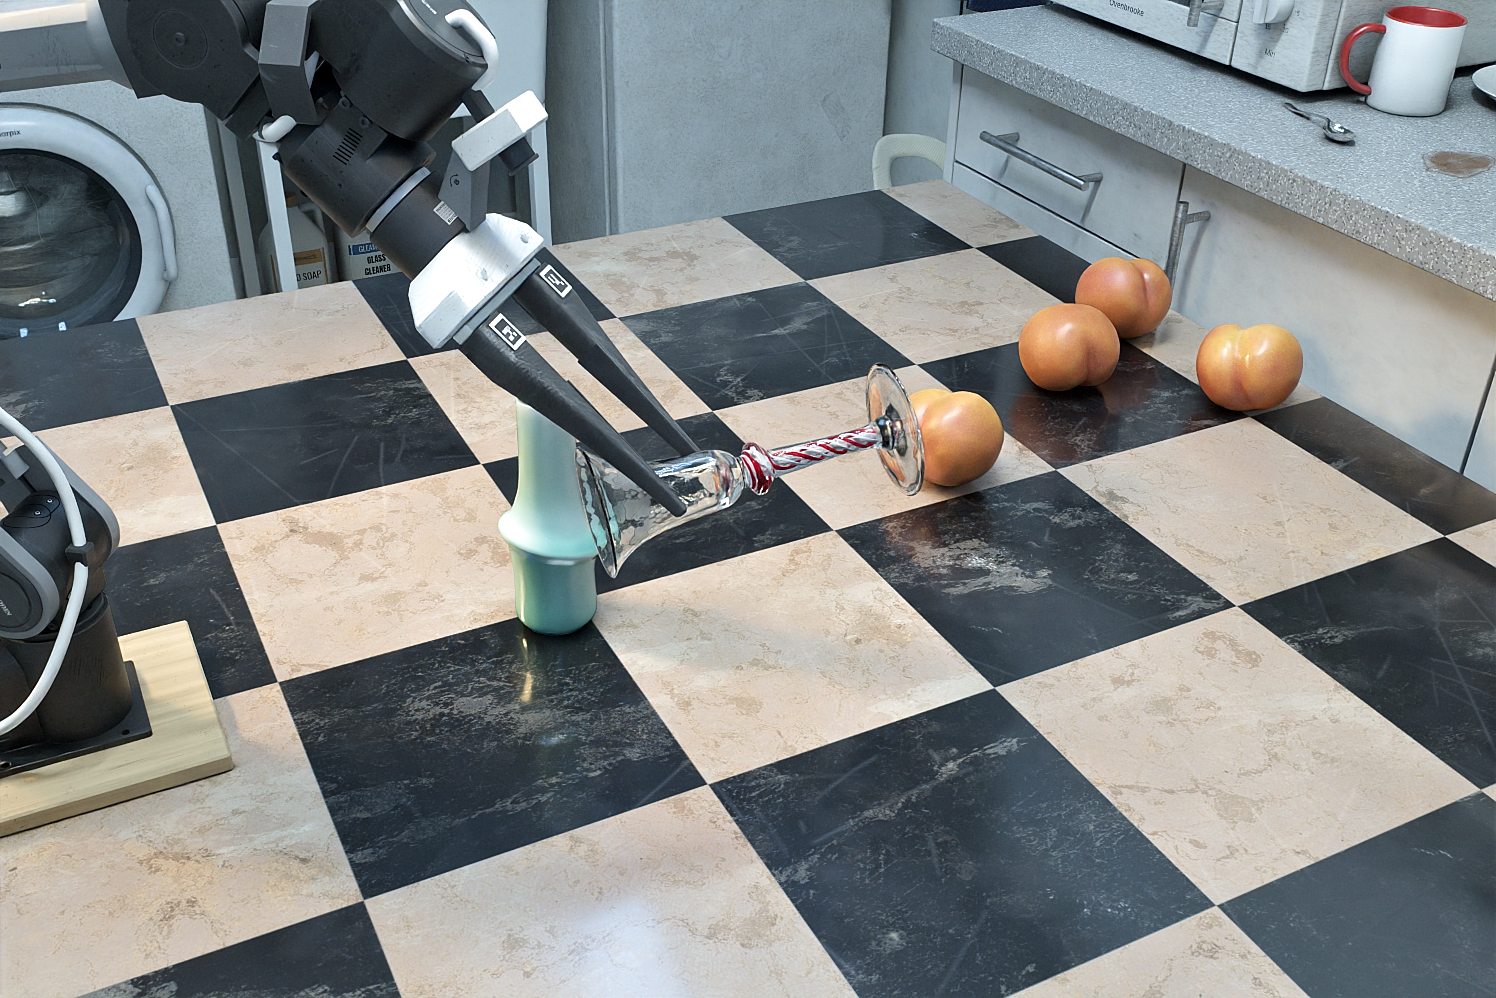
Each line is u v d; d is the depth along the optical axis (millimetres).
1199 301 1654
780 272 1619
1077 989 807
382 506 1207
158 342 1452
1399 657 1059
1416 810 928
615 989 802
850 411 1355
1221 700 1016
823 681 1026
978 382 1407
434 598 1101
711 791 933
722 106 2889
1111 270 1441
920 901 858
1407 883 876
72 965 810
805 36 2901
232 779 935
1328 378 1516
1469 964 826
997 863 884
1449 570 1153
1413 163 1464
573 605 1051
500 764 950
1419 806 931
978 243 1698
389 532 1175
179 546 1154
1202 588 1127
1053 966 820
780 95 2937
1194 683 1031
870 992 803
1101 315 1369
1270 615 1100
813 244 1688
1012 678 1032
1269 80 1696
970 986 807
